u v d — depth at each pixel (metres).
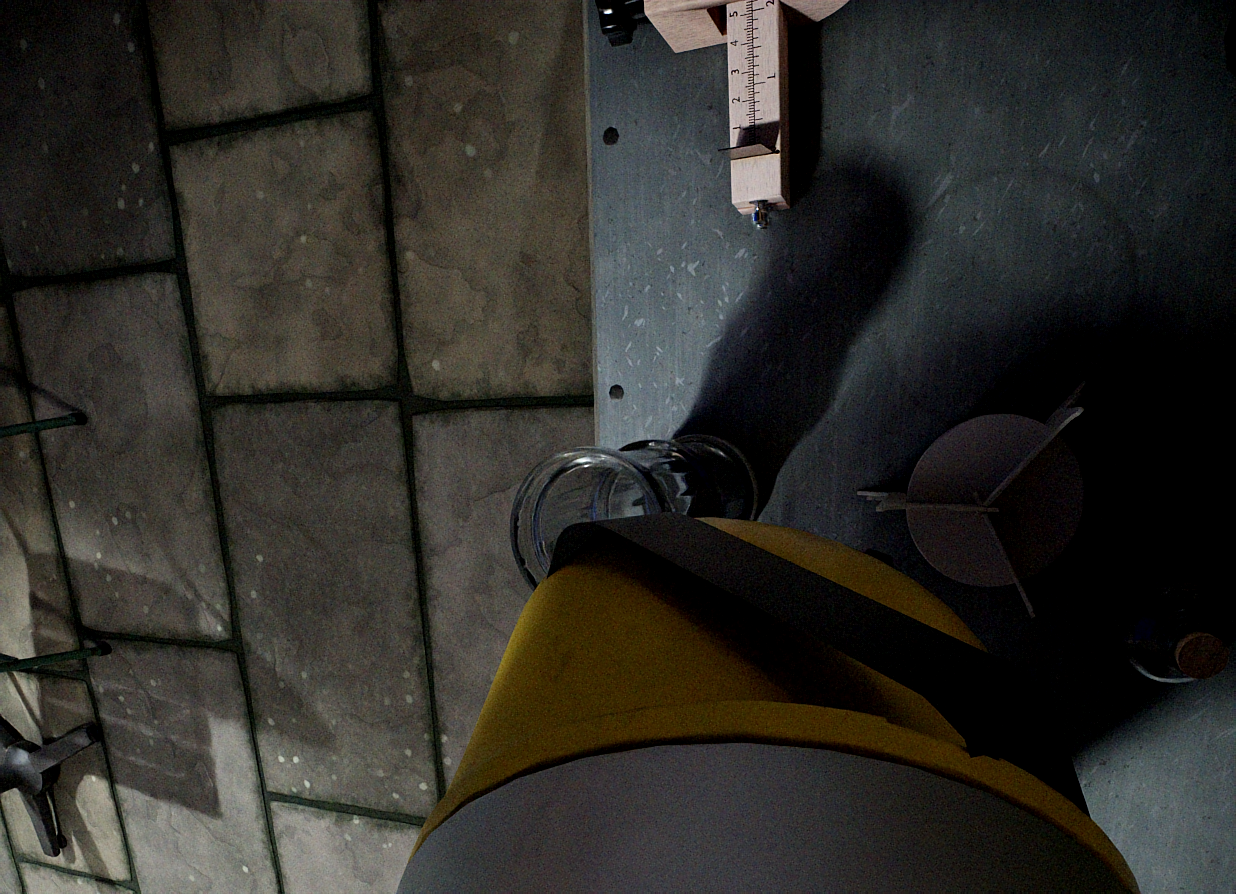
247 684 1.730
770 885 0.054
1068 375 0.354
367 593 1.554
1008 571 0.340
